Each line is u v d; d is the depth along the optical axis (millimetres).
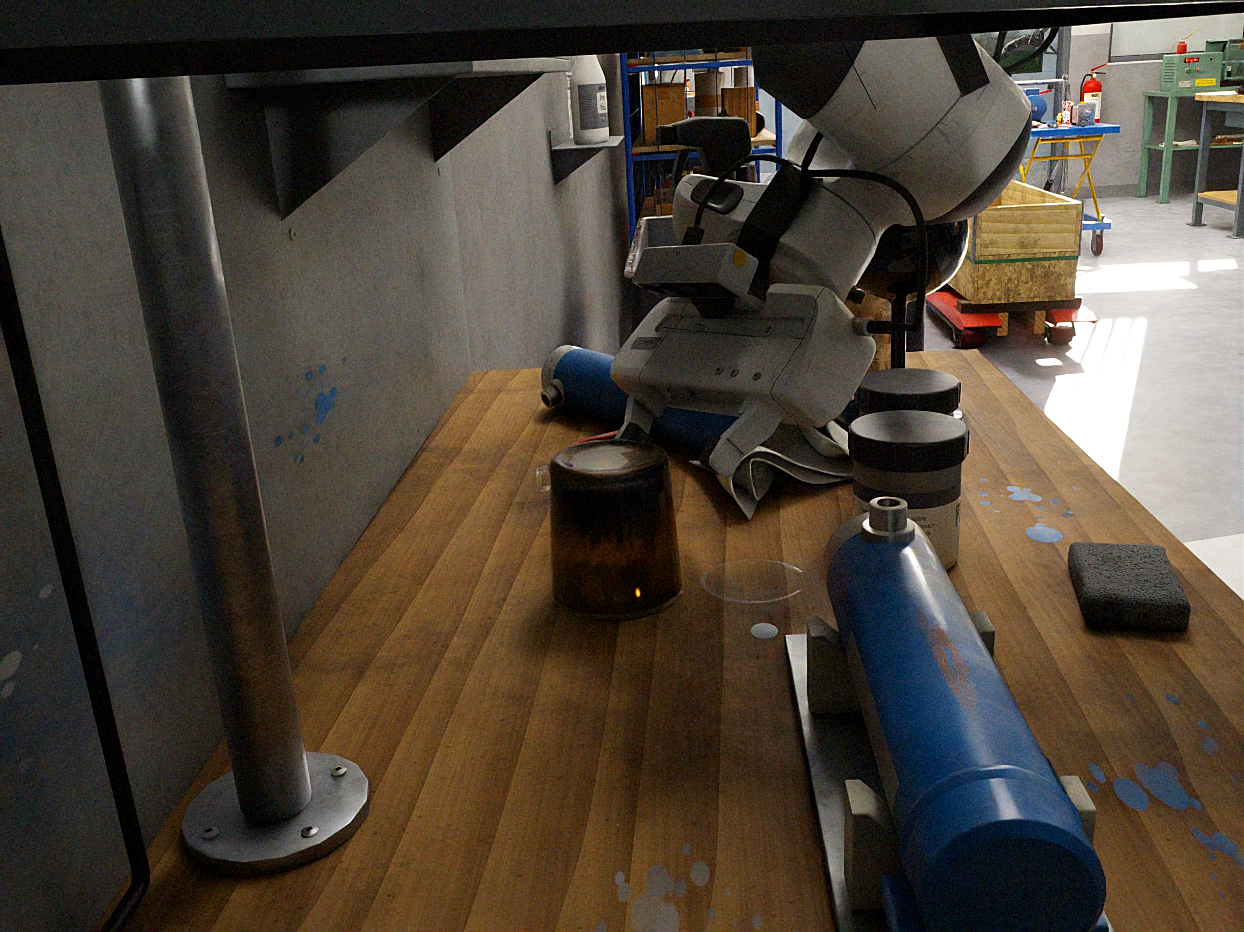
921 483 705
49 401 448
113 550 493
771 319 698
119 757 458
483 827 509
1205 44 8894
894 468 701
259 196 678
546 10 106
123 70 217
